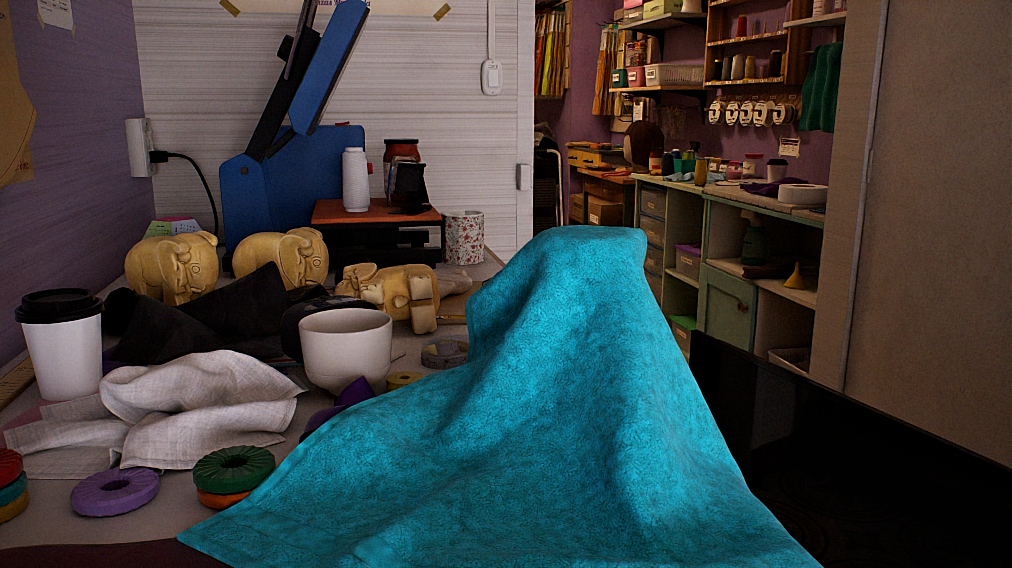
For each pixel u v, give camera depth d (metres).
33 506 0.588
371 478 0.602
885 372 2.051
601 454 0.582
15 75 0.857
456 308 1.153
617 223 4.879
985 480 1.251
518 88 1.832
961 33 1.744
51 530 0.554
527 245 0.732
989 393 1.717
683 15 3.788
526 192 1.898
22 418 0.752
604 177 4.152
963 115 1.750
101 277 1.335
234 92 1.708
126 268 1.142
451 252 1.466
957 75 1.762
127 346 0.909
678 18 3.864
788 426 1.673
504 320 0.739
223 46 1.681
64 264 1.165
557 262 0.688
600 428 0.596
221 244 1.660
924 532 1.370
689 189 3.227
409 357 0.933
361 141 1.629
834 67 2.765
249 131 1.734
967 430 1.784
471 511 0.563
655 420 0.583
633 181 3.932
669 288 3.622
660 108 4.345
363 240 1.463
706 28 3.917
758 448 1.773
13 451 0.590
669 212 3.529
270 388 0.787
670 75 3.885
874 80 2.018
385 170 1.556
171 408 0.712
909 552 1.404
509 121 1.850
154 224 1.369
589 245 0.685
